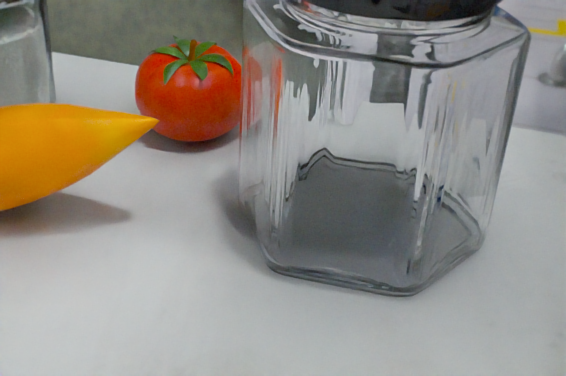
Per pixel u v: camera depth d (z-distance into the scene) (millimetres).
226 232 352
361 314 310
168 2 1257
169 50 408
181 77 394
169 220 357
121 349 286
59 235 343
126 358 283
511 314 315
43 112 321
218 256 336
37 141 316
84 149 319
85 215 356
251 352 289
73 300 307
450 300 320
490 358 293
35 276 318
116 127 320
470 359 292
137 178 386
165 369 279
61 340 288
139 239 343
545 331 308
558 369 290
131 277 321
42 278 318
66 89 463
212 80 395
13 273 319
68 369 277
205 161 403
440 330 305
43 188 325
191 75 394
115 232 347
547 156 429
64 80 473
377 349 294
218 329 298
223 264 332
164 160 402
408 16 268
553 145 440
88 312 302
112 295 311
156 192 376
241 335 296
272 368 283
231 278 324
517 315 315
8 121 320
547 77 2107
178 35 1280
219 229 353
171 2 1256
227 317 304
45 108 323
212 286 319
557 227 370
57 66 491
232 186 384
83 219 354
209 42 417
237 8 1211
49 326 294
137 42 1299
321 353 290
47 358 281
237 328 299
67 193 371
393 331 303
